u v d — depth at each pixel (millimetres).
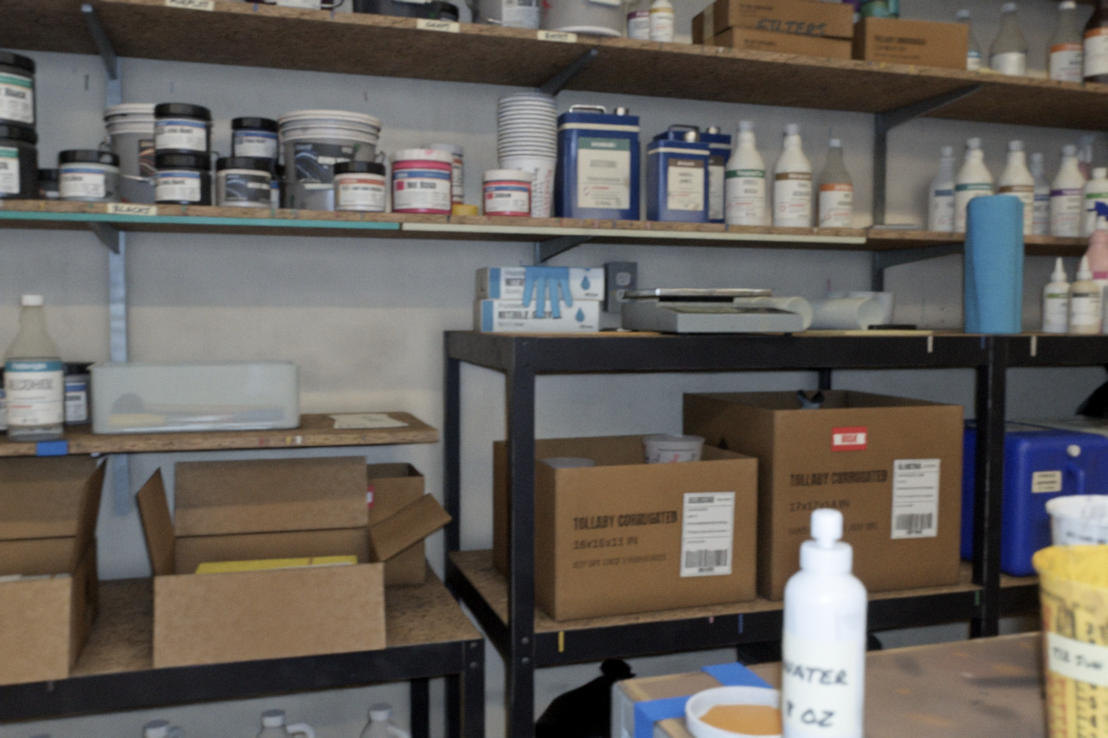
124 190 1824
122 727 2067
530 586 1658
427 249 2208
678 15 2359
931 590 1929
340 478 1915
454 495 2233
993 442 1930
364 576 1626
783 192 2205
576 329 1997
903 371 2602
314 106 2119
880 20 2199
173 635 1529
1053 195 2485
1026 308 2712
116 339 2011
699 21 2230
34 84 1637
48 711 1475
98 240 2005
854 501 1890
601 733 1909
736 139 2195
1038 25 2676
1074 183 2452
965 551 2145
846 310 2177
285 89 2099
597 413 2350
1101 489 2053
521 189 1867
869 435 1891
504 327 1967
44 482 1790
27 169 1616
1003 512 2034
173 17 1717
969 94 2226
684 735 721
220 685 1547
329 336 2153
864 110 2479
